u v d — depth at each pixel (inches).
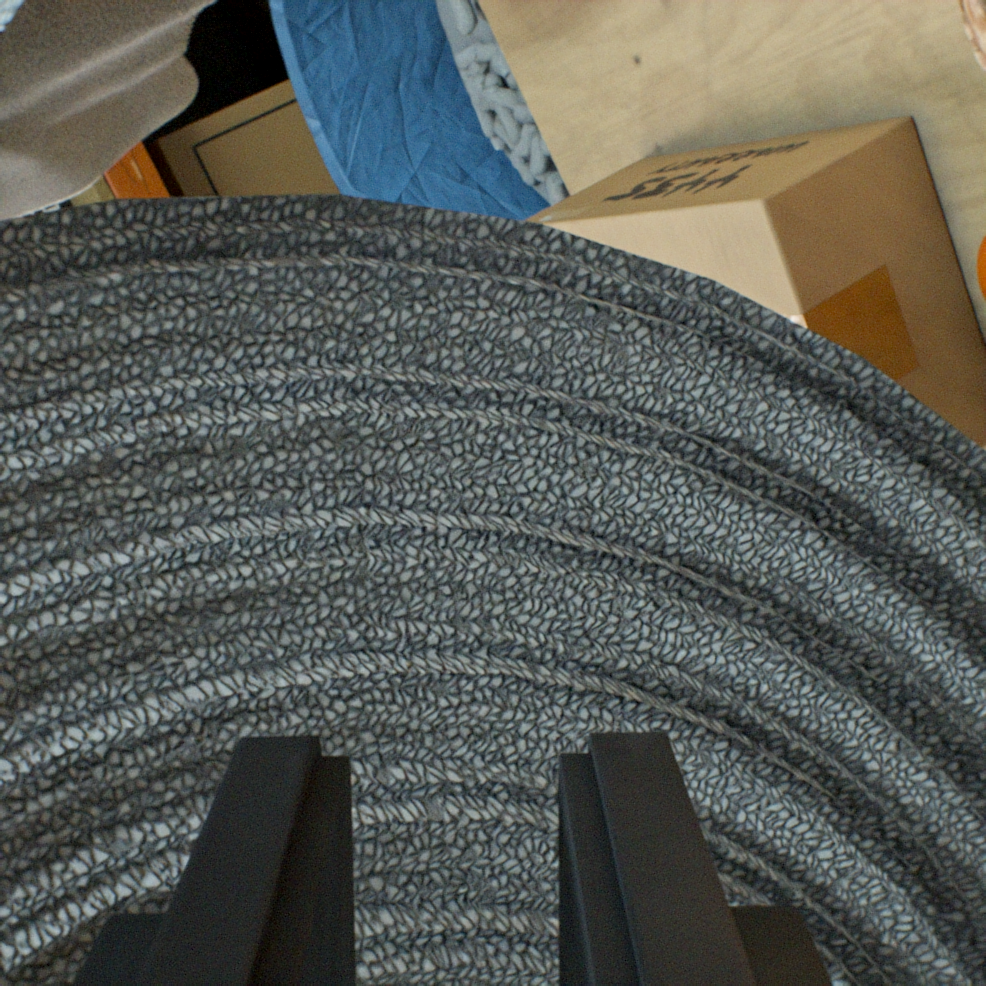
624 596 6.23
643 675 6.32
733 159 30.84
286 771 4.10
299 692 5.67
